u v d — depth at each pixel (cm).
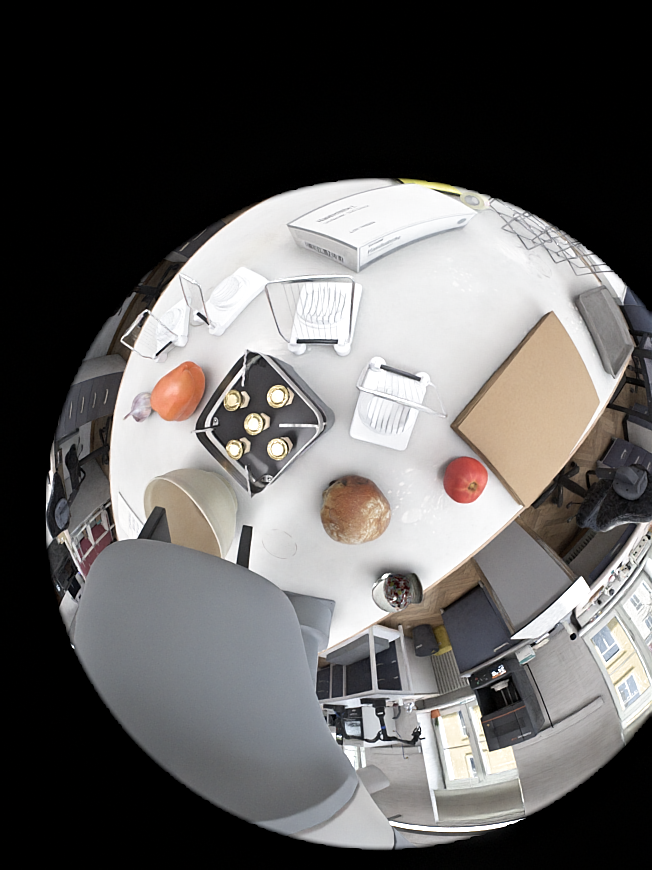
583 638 110.9
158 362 11.6
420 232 6.8
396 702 176.0
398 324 17.7
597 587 84.7
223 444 17.9
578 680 76.0
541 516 147.7
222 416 16.4
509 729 68.5
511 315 15.8
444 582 174.6
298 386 16.5
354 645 185.9
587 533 160.6
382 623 202.6
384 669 187.6
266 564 34.7
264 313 14.3
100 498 60.1
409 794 68.5
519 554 88.1
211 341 14.3
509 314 15.7
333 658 198.2
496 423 22.6
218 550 25.4
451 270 12.4
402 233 6.6
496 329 17.5
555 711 71.2
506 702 105.6
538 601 67.5
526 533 89.1
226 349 15.8
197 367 14.1
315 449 25.3
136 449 18.3
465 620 164.2
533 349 16.6
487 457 25.0
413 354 19.9
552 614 66.9
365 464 27.0
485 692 120.4
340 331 16.7
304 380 20.5
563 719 58.0
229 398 14.0
